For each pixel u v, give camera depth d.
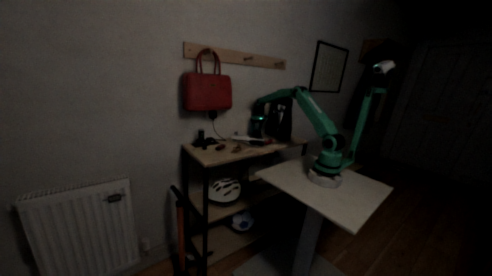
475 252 1.738
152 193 1.198
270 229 1.581
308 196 0.891
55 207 0.838
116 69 0.895
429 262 1.583
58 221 0.861
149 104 1.029
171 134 1.155
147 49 0.945
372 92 1.005
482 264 1.624
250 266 1.389
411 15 2.709
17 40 0.703
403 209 2.239
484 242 1.867
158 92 1.037
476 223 2.128
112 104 0.928
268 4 1.277
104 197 0.944
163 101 1.068
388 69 1.127
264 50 1.375
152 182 1.175
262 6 1.255
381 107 2.776
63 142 0.862
